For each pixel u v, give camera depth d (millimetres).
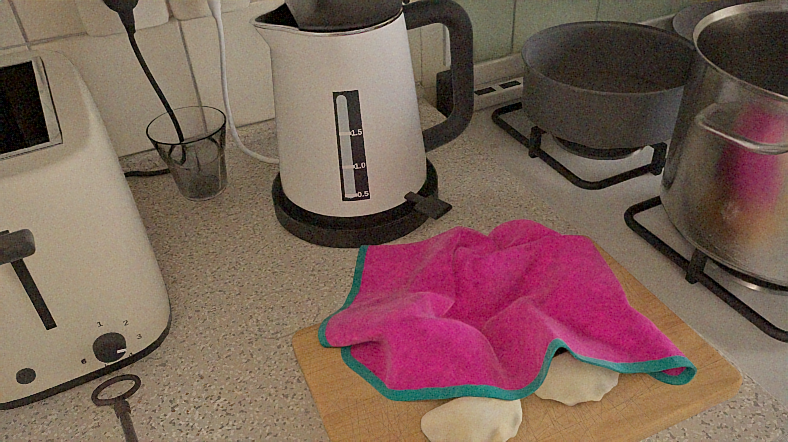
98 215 456
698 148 554
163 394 510
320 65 556
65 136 460
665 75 842
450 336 471
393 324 474
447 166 758
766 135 491
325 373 500
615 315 488
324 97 570
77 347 493
